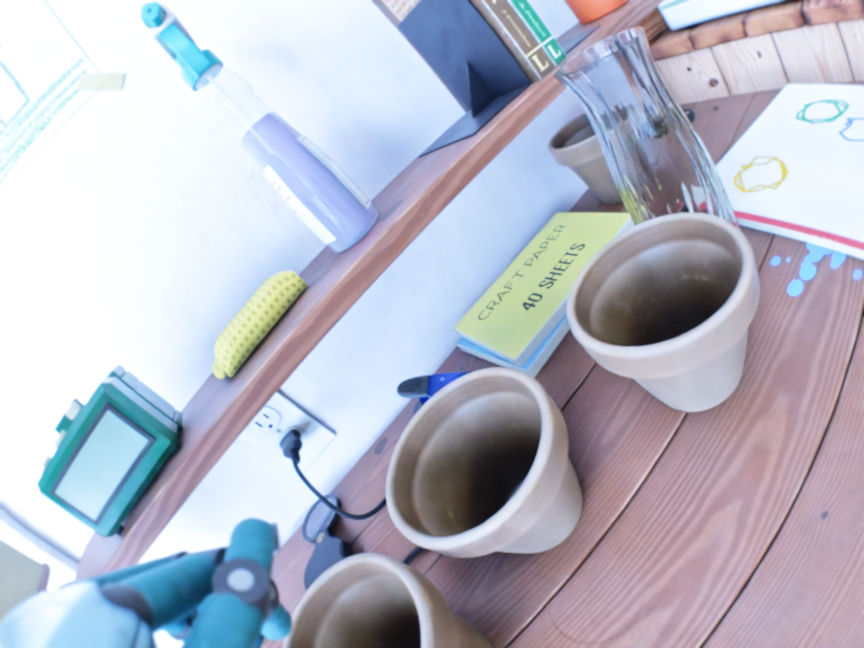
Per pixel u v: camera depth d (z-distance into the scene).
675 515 0.206
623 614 0.183
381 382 0.480
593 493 0.254
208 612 0.069
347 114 0.408
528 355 0.372
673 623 0.162
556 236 0.465
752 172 0.332
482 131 0.310
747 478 0.189
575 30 0.442
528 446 0.277
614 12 0.384
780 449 0.185
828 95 0.307
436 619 0.159
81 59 0.265
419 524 0.221
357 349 0.460
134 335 0.346
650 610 0.176
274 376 0.258
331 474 0.469
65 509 0.206
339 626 0.211
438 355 0.509
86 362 0.325
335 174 0.294
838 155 0.260
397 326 0.478
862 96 0.266
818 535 0.139
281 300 0.299
